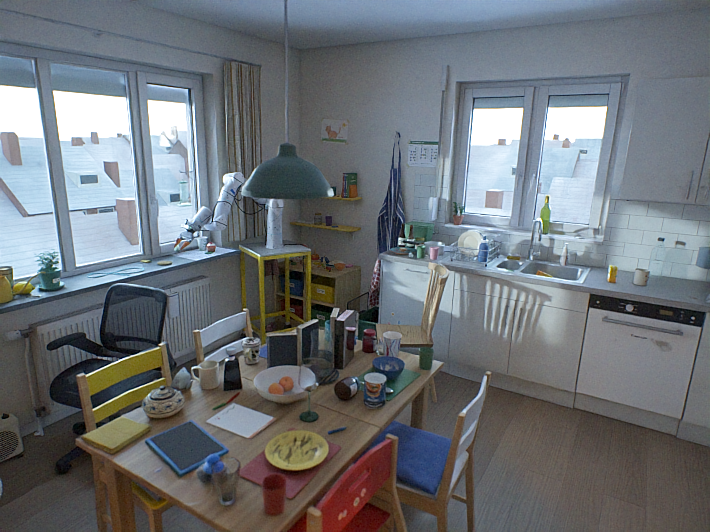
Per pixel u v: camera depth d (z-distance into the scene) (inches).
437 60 151.22
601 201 138.61
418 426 90.45
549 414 127.94
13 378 109.92
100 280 118.86
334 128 176.10
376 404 73.71
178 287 139.59
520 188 149.67
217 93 147.33
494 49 141.74
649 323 114.90
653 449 114.21
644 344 116.40
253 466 59.99
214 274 157.76
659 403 117.35
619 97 131.43
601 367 122.68
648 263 132.16
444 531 71.74
